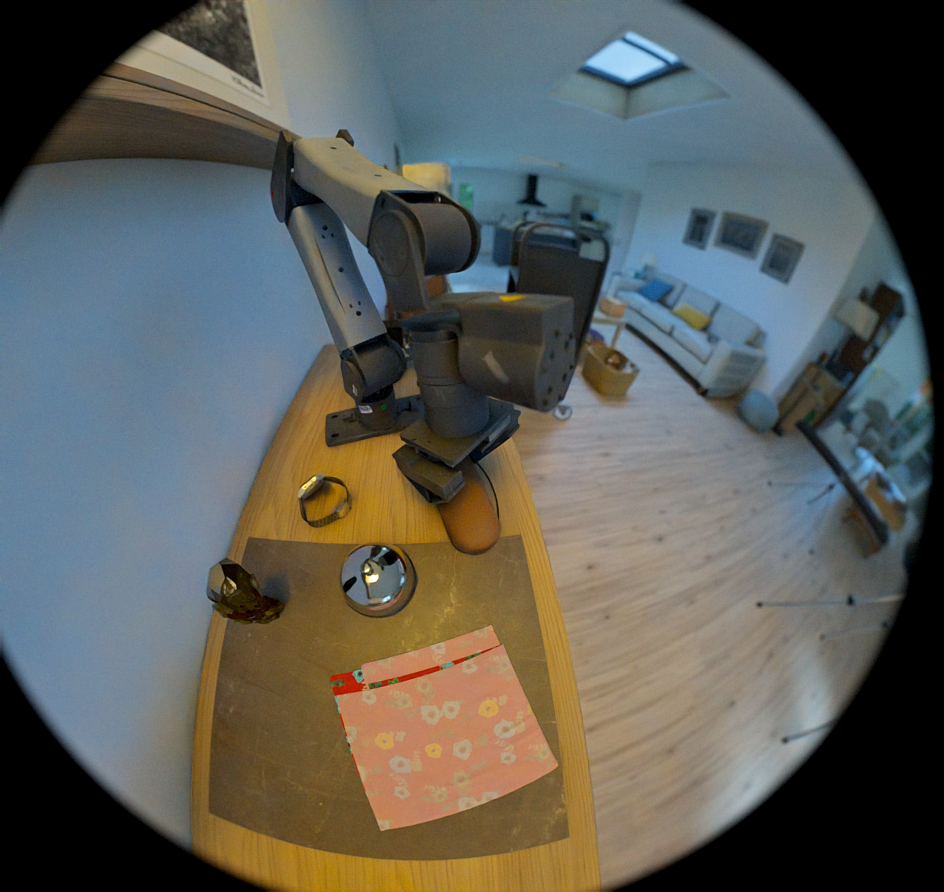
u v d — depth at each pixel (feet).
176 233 0.542
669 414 5.267
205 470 0.835
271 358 1.374
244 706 0.446
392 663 0.623
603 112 3.945
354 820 0.236
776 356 4.280
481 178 16.779
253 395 1.206
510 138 8.212
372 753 0.409
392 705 0.522
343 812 0.252
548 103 4.294
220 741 0.329
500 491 1.097
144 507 0.517
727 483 3.707
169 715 0.299
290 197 0.666
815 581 1.681
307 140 0.472
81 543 0.275
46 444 0.216
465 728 0.473
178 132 0.259
